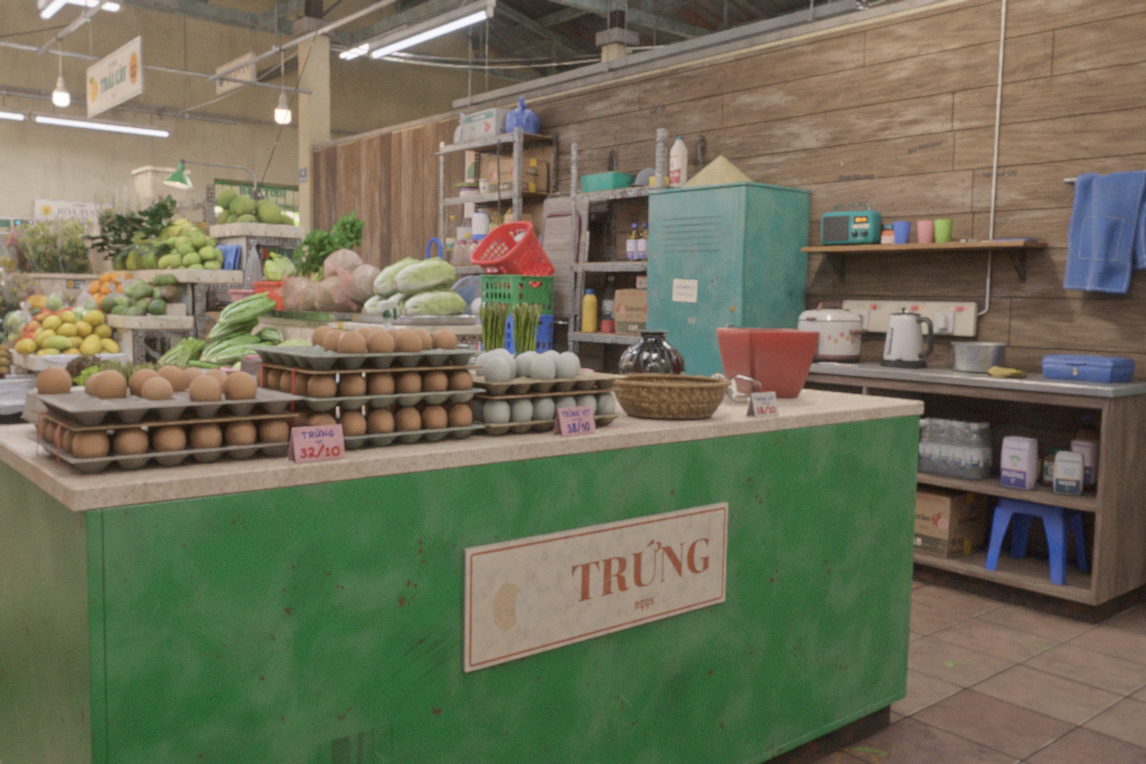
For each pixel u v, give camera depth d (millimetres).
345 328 4070
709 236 4412
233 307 4458
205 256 5349
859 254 4353
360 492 1415
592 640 1732
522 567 1609
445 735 1543
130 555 1216
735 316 4314
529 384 1682
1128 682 2765
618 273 5572
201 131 10666
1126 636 3152
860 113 4321
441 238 6421
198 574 1272
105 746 1214
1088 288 3510
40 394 1386
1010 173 3819
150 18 10245
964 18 3937
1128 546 3346
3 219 8965
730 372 2449
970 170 3943
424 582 1497
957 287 4004
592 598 1715
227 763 1317
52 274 6555
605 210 5635
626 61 6034
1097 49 3555
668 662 1863
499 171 5797
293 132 11334
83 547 1196
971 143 3935
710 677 1946
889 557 2335
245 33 10893
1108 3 3521
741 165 4851
